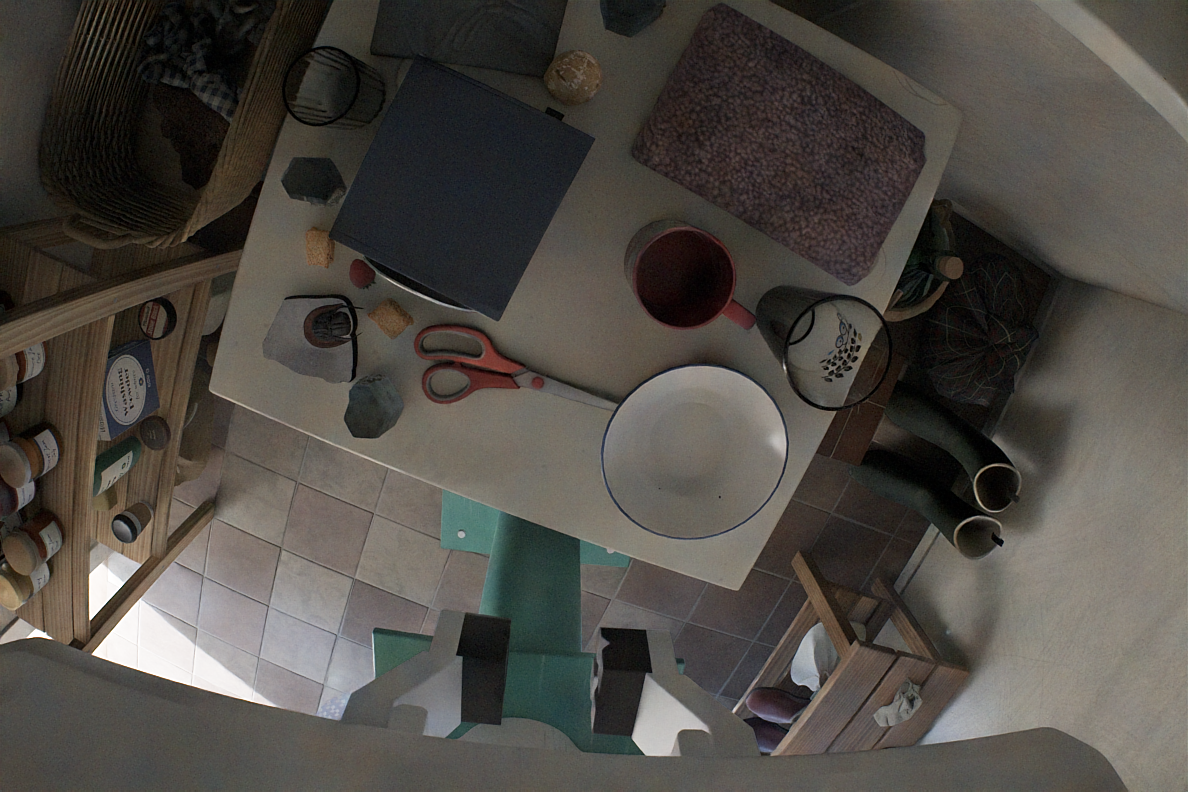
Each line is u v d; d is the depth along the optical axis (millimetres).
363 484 1620
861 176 571
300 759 82
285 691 1813
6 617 1143
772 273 638
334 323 628
